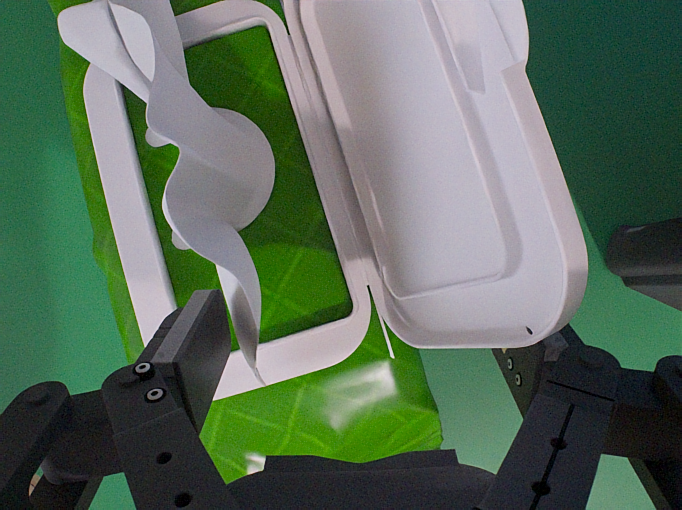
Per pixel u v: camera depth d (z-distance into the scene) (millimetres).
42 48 219
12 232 213
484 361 209
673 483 78
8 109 217
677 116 217
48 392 84
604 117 216
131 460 63
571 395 78
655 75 218
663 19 220
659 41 219
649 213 214
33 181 215
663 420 79
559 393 78
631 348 209
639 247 187
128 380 86
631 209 214
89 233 213
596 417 66
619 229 209
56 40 220
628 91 217
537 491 57
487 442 207
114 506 205
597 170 215
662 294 195
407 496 63
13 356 209
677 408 74
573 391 79
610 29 220
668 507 74
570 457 59
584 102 217
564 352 89
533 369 97
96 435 84
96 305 211
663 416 79
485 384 209
